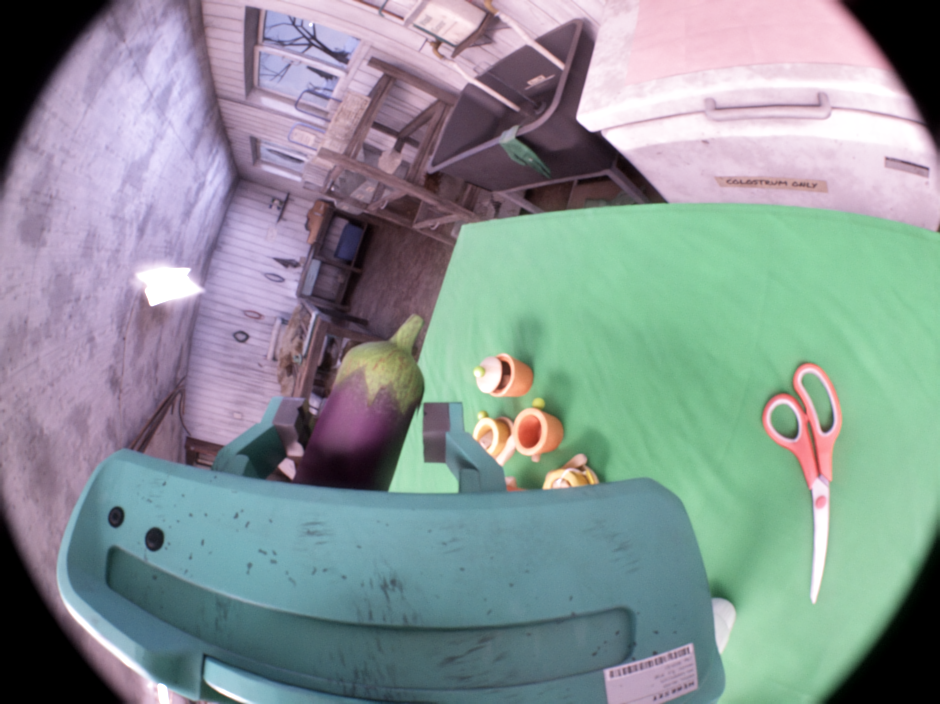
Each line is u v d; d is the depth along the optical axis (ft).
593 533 0.262
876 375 0.485
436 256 9.837
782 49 0.719
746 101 1.050
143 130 3.062
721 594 0.694
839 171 0.983
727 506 0.801
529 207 5.108
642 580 0.221
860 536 0.388
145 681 2.229
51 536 1.407
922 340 0.336
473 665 0.174
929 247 0.288
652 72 1.422
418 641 0.188
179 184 6.003
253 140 8.924
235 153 9.852
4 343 0.948
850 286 0.589
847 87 0.486
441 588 0.220
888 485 0.362
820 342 0.670
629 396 1.210
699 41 1.136
